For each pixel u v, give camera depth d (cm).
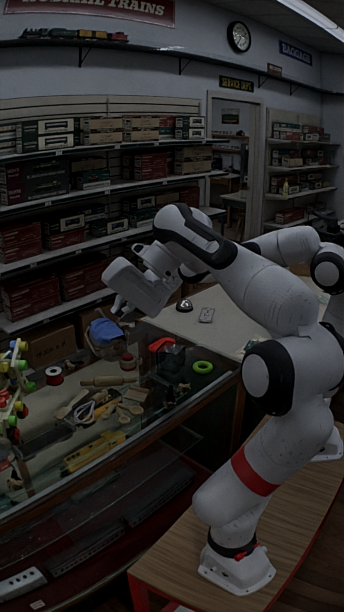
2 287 287.5
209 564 94.0
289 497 119.5
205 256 79.2
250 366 65.2
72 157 306.3
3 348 308.6
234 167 746.6
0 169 249.2
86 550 137.6
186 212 87.9
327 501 116.1
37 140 255.4
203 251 79.8
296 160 518.3
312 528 106.6
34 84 261.1
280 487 123.9
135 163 334.2
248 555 89.3
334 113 583.6
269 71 461.3
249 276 74.5
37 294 292.8
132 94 329.4
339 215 639.0
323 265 108.2
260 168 503.1
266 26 434.7
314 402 66.5
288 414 66.3
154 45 326.6
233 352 170.8
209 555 92.4
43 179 267.2
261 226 542.9
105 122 291.0
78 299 320.0
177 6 326.5
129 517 154.5
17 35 232.4
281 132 487.7
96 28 278.0
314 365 64.5
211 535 92.4
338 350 68.6
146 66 329.3
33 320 287.0
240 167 684.1
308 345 66.1
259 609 80.5
